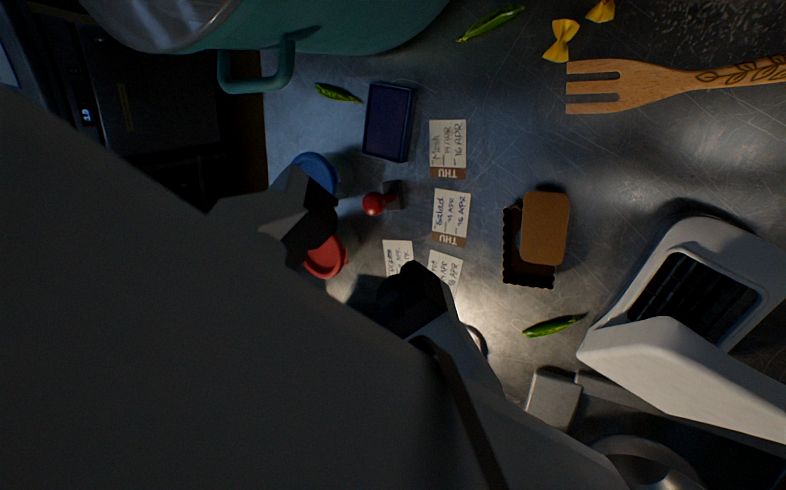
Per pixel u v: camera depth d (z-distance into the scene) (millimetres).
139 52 1440
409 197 526
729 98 312
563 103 386
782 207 319
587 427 502
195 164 1834
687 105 329
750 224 334
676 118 337
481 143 449
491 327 529
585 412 496
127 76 1423
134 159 2158
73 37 1277
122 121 1449
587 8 343
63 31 1220
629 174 376
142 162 2116
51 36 1198
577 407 500
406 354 56
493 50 403
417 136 489
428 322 104
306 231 82
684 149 342
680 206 360
